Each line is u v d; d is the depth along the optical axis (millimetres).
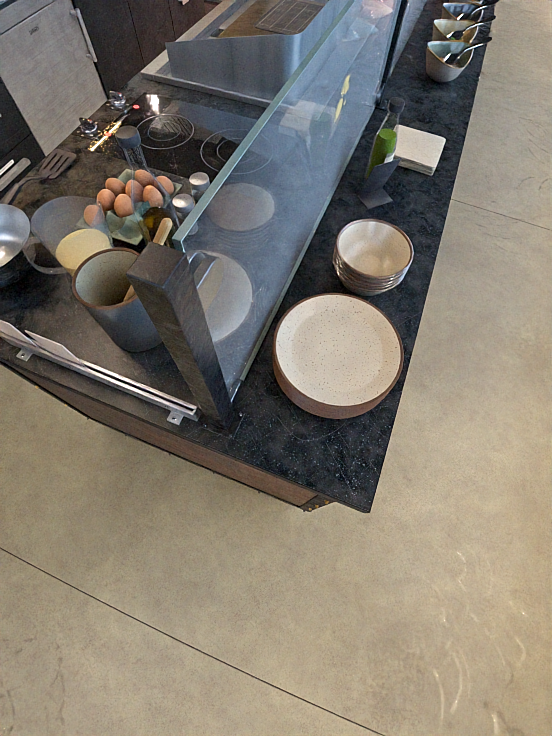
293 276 747
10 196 792
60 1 1671
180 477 1432
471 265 1958
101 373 619
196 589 1267
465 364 1692
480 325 1790
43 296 714
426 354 1708
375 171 784
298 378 585
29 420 1509
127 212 776
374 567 1315
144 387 593
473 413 1587
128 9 2051
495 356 1716
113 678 1146
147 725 1096
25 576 1262
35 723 1084
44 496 1382
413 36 1248
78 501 1379
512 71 2919
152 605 1241
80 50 1875
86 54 1914
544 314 1833
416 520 1390
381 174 809
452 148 964
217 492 1412
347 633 1224
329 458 594
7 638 1179
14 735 1067
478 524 1389
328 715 1123
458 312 1819
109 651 1177
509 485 1456
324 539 1352
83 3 1782
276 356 594
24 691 1118
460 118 1030
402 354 602
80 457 1451
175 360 369
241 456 591
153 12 2234
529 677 1177
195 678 1155
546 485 1460
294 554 1326
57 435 1486
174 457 1465
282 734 1099
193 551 1320
